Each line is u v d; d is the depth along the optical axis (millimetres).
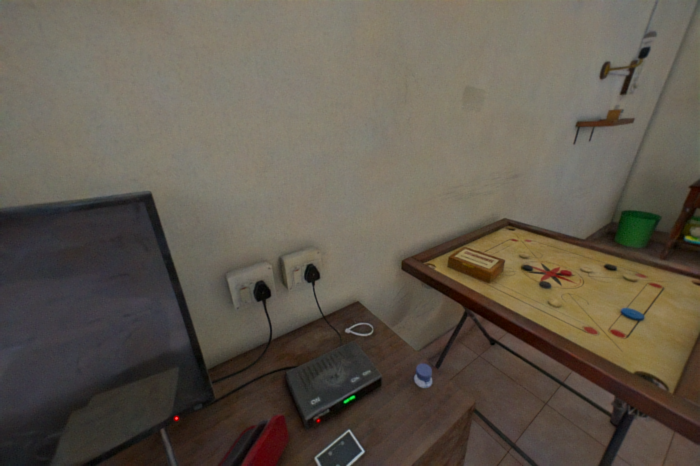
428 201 1033
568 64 1336
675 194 2393
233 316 715
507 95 1127
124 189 515
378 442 536
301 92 648
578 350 594
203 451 532
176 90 516
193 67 521
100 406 444
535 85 1225
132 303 425
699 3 2111
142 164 519
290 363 713
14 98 419
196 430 567
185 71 516
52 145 451
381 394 627
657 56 2004
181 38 500
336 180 775
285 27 589
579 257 1006
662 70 2167
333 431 556
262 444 452
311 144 701
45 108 437
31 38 413
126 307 423
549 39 1179
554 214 1825
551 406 1155
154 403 491
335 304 913
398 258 1030
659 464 981
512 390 1221
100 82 460
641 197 2553
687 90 2230
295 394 590
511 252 1055
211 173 589
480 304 748
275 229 713
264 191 667
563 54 1281
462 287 819
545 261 985
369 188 852
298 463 507
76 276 379
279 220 712
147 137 512
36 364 385
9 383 377
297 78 634
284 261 718
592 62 1472
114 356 434
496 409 1145
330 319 867
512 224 1284
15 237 339
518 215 1515
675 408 485
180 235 590
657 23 1807
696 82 2191
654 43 1890
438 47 846
